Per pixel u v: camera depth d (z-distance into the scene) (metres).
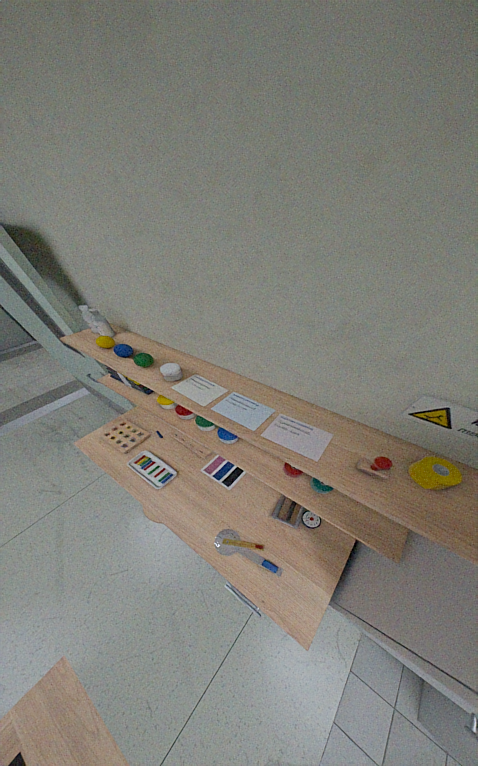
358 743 0.968
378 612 0.625
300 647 1.173
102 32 0.328
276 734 0.985
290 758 0.943
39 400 2.603
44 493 1.789
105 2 0.304
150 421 1.489
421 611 0.507
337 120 0.266
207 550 0.947
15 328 3.408
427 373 0.421
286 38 0.245
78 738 0.974
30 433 2.242
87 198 0.587
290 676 1.103
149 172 0.442
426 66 0.213
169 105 0.346
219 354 0.771
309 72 0.253
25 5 0.357
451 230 0.278
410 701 1.047
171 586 1.359
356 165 0.283
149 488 1.149
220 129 0.333
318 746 0.963
